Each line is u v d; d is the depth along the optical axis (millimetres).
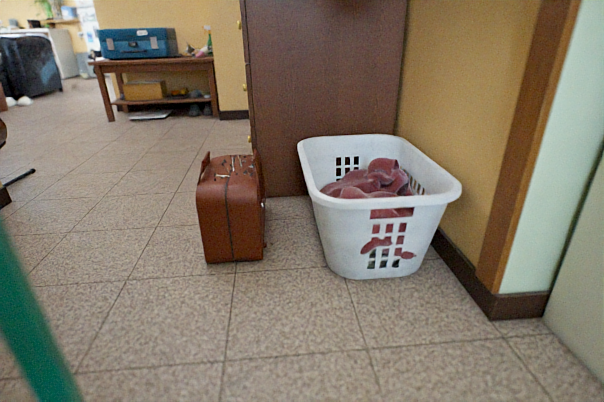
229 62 2666
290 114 1356
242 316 881
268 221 1317
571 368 724
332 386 702
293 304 915
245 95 2780
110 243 1208
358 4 1211
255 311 896
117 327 859
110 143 2327
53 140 2434
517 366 732
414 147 1187
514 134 711
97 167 1910
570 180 703
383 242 920
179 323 866
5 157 2116
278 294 951
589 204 696
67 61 5995
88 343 817
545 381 700
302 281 998
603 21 577
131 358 776
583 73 612
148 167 1887
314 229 1255
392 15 1234
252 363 756
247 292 962
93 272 1062
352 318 865
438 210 885
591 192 690
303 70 1290
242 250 1051
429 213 881
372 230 915
